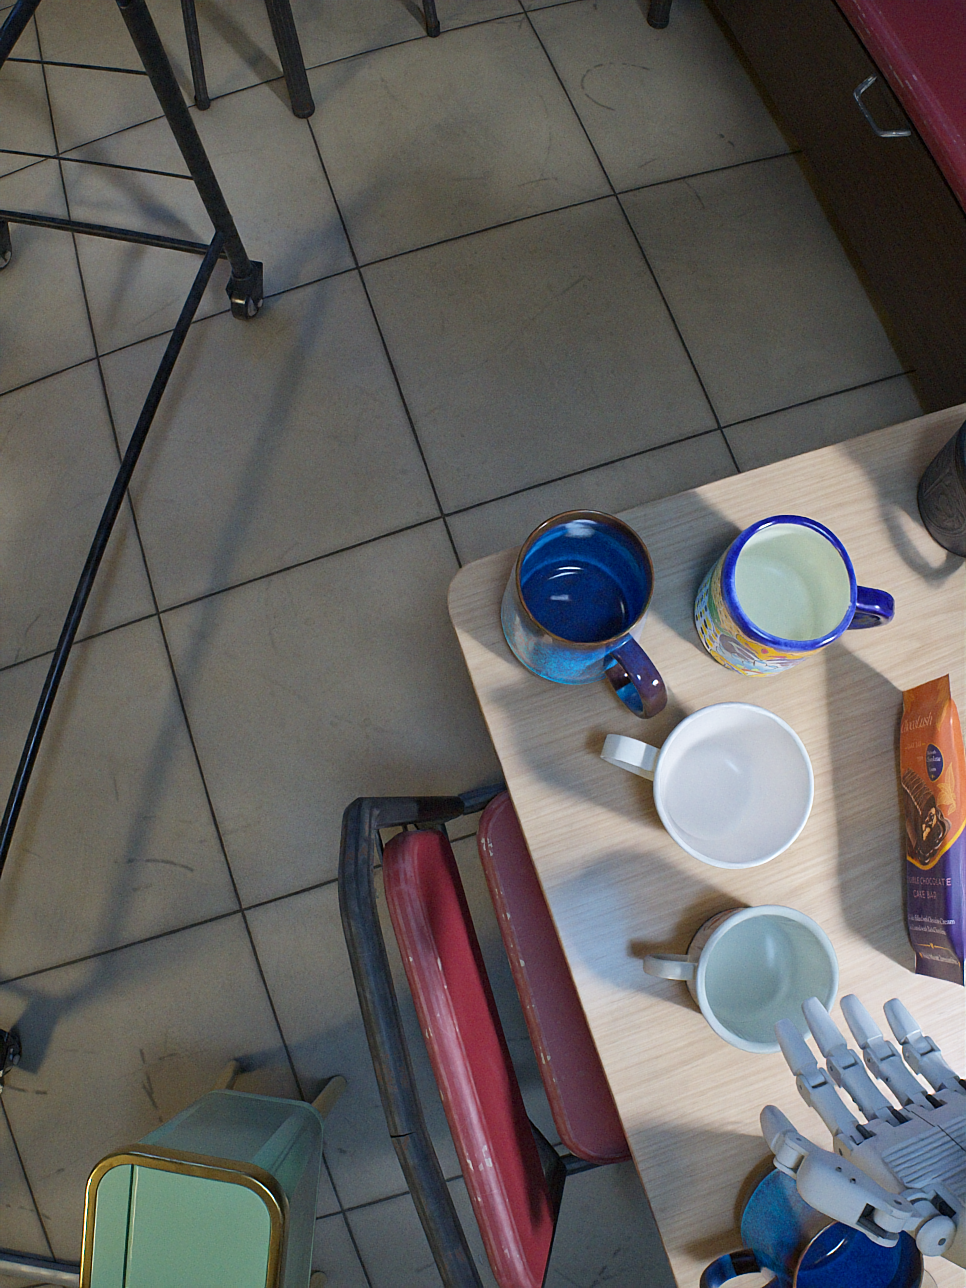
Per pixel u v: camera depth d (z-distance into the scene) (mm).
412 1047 1356
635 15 1698
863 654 699
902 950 658
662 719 691
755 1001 647
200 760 1436
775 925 653
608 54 1677
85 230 1464
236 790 1428
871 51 1173
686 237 1597
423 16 1699
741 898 667
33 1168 1318
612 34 1688
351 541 1498
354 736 1442
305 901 1397
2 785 1430
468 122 1647
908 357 1554
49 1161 1321
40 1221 1302
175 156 1642
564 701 694
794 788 617
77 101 1674
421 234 1601
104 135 1656
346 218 1609
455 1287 508
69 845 1413
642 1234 1299
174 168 1636
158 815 1421
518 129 1643
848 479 725
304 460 1524
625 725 691
